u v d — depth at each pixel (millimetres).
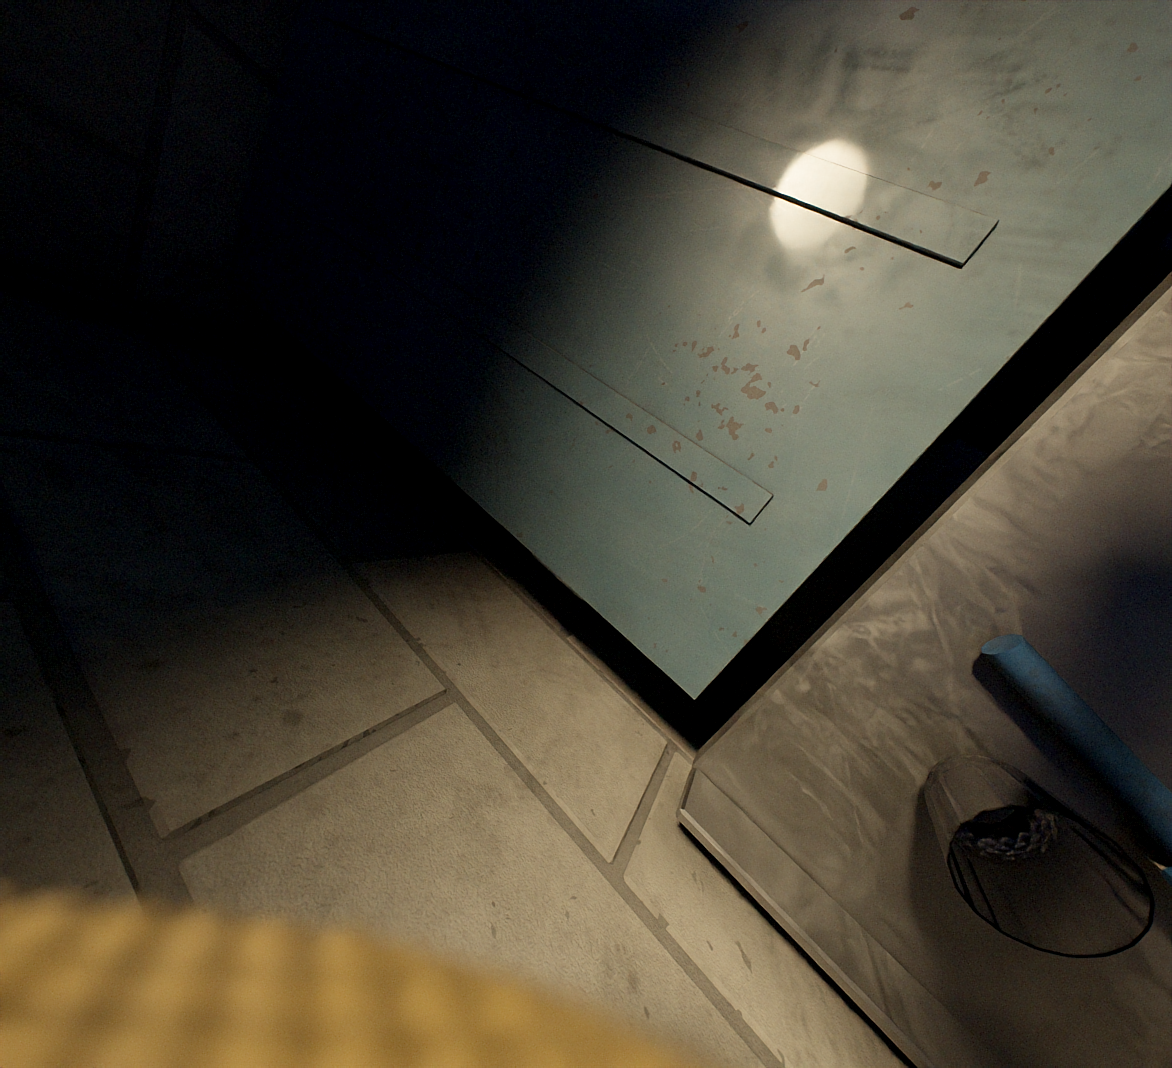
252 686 274
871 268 290
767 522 329
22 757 191
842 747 351
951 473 768
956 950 325
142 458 389
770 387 322
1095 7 236
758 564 334
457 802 289
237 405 575
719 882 358
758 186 316
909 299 281
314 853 222
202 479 411
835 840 358
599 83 366
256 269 622
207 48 539
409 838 254
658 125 345
